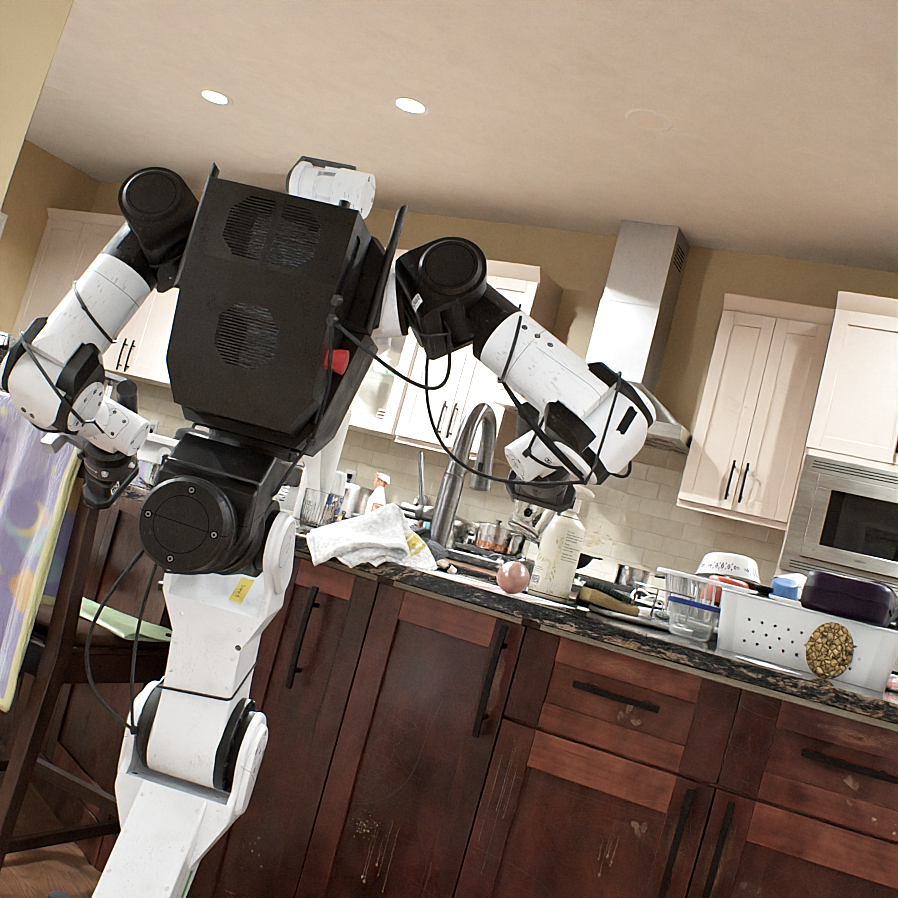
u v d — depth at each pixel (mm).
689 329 5071
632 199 4741
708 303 5056
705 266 5099
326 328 1260
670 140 3989
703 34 3141
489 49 3635
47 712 1847
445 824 1763
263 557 1370
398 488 5552
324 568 1961
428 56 3818
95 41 4464
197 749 1453
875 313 4140
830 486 4044
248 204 1269
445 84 4030
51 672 1841
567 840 1680
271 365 1275
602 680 1711
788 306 4537
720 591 2161
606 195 4782
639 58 3408
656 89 3597
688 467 4607
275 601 1467
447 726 1806
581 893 1652
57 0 896
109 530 2777
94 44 4502
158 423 6322
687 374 5031
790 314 4550
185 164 6056
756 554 4724
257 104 4772
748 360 4598
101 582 2746
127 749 1487
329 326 1271
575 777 1688
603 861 1649
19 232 6473
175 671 1457
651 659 1696
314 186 1462
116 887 1374
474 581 2012
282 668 1965
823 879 1508
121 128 5656
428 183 5289
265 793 1927
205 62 4411
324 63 4119
